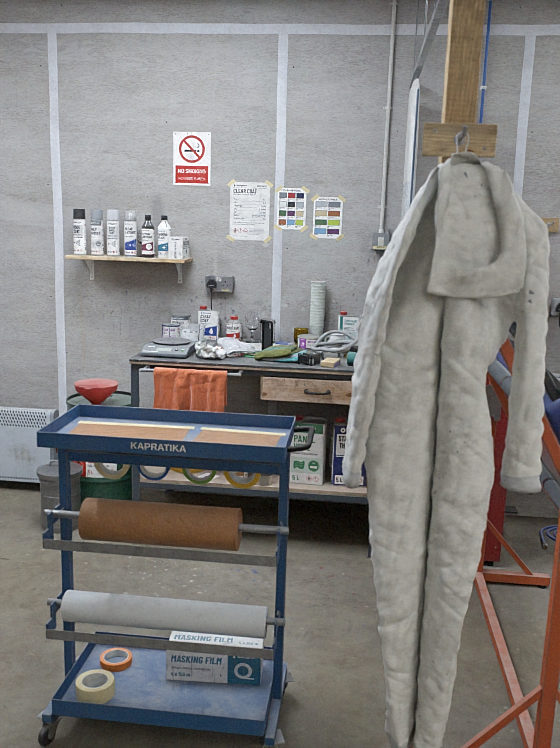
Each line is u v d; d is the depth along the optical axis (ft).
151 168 13.141
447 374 5.523
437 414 5.743
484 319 5.506
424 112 12.458
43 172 13.367
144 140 13.058
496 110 12.328
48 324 13.922
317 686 8.502
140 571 11.088
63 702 7.268
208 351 11.569
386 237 12.795
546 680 6.893
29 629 9.472
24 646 9.102
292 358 11.492
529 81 12.183
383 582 5.825
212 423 7.731
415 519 5.764
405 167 11.776
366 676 8.716
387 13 12.219
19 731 7.622
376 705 8.202
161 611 7.189
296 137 12.765
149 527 6.949
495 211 5.319
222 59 12.646
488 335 5.493
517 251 5.252
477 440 5.485
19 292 13.861
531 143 12.369
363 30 12.307
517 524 13.246
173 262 12.765
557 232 12.601
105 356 13.923
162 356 11.736
